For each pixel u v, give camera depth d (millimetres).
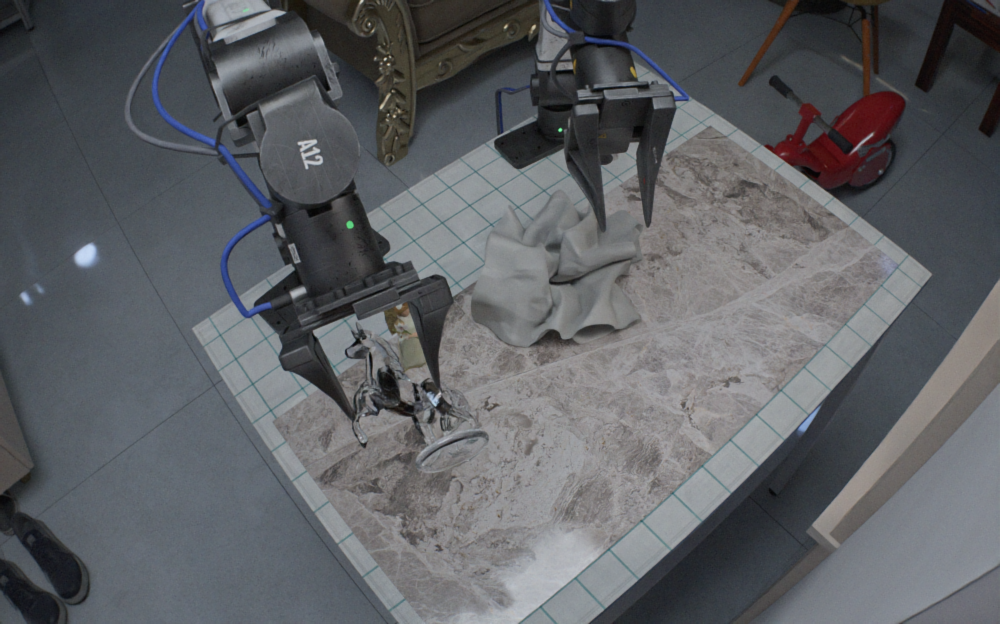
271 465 1739
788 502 1647
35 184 2377
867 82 2256
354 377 920
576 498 823
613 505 817
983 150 2334
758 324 948
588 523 805
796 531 1604
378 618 1524
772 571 1553
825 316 952
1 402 1588
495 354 934
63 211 2280
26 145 2522
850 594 371
